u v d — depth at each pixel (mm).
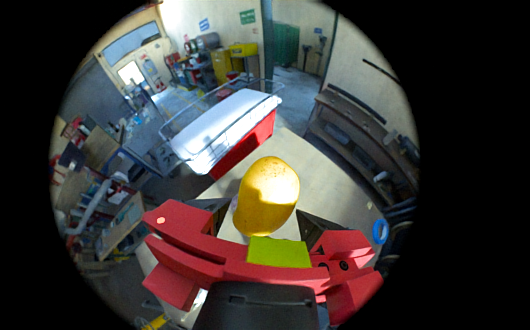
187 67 2182
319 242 61
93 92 1866
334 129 1091
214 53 1527
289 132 553
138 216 681
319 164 440
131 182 1358
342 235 52
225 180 481
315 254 56
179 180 1455
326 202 359
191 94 2889
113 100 2856
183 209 75
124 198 1239
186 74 2511
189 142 895
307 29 1602
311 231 78
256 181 106
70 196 444
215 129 915
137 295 661
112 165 1879
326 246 51
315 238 68
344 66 611
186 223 63
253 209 107
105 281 661
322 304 163
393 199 560
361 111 739
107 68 1719
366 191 904
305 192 397
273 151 512
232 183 469
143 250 366
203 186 1354
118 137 845
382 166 793
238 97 1136
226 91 1677
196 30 1582
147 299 653
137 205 733
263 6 566
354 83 650
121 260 826
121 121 2891
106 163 770
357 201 320
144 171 1383
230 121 935
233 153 979
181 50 2751
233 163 1085
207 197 456
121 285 700
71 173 420
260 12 669
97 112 2508
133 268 884
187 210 74
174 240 51
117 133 926
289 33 1810
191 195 1321
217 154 780
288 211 99
